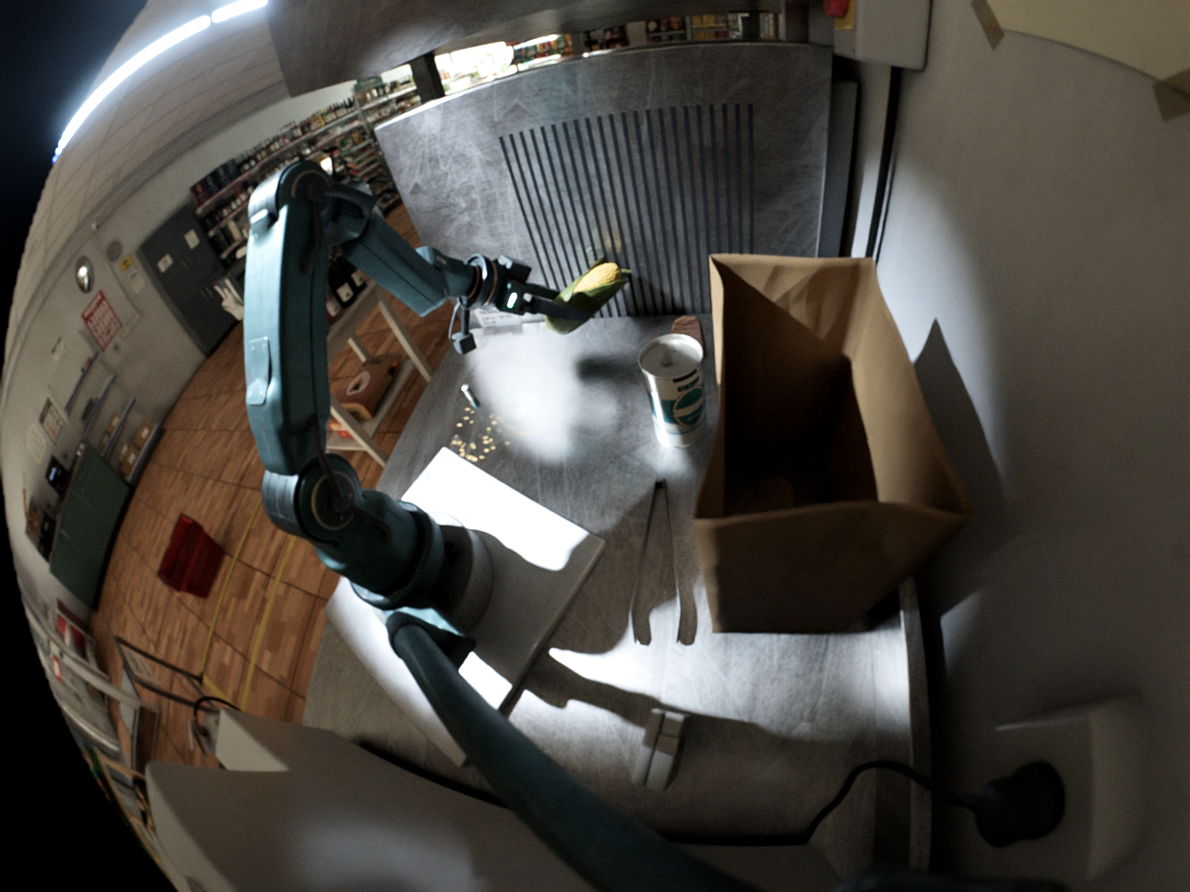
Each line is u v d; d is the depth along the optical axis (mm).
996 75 172
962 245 277
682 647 371
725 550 201
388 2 262
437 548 341
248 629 1140
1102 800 67
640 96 416
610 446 526
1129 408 127
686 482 486
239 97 1862
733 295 333
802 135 442
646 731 268
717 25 4618
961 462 302
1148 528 111
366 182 4116
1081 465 162
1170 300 95
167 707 716
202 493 1674
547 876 147
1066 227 156
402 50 326
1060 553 173
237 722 154
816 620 342
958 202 271
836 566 234
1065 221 155
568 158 483
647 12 584
